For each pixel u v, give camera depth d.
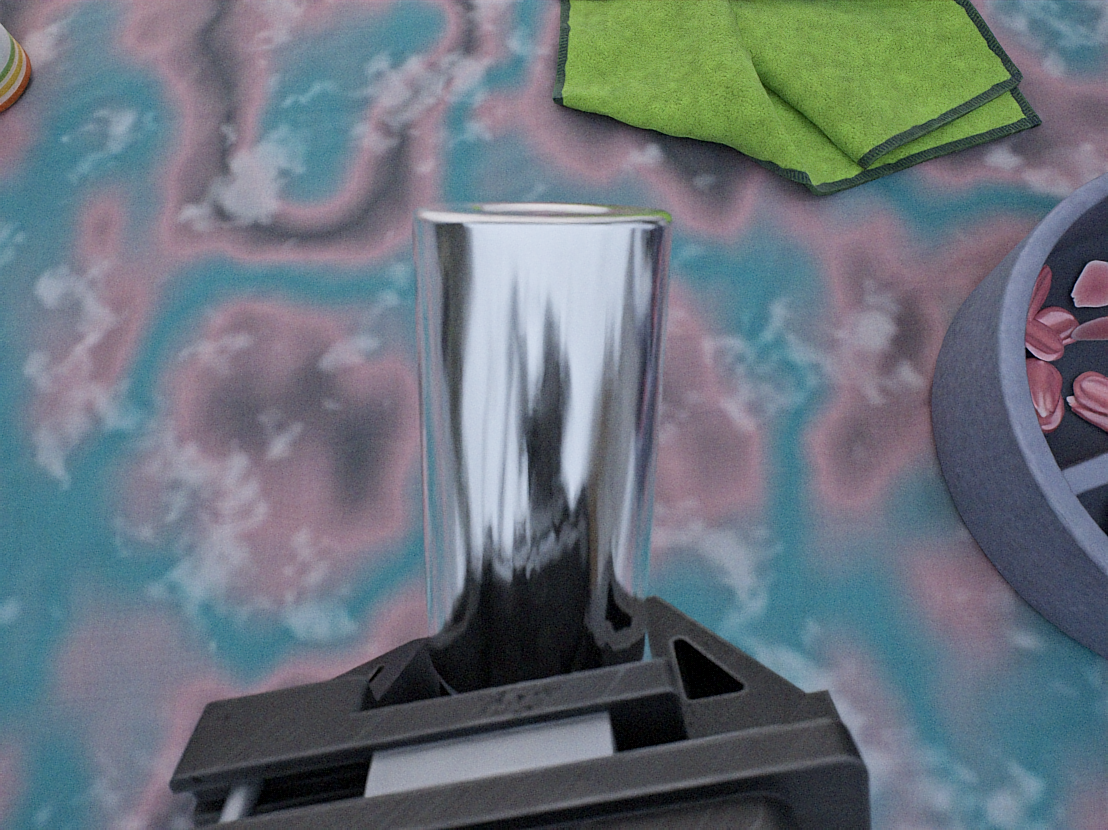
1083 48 0.340
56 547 0.277
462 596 0.148
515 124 0.336
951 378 0.265
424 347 0.140
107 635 0.266
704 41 0.320
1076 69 0.336
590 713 0.121
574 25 0.346
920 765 0.243
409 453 0.285
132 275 0.316
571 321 0.126
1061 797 0.239
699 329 0.299
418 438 0.287
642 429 0.142
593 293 0.126
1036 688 0.250
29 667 0.263
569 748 0.117
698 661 0.162
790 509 0.273
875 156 0.310
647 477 0.148
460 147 0.333
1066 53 0.339
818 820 0.109
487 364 0.130
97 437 0.291
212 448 0.289
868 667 0.254
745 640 0.258
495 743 0.121
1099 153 0.320
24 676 0.262
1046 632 0.256
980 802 0.239
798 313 0.300
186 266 0.317
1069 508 0.215
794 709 0.141
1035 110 0.329
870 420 0.283
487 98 0.341
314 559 0.273
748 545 0.269
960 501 0.263
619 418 0.136
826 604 0.261
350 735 0.125
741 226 0.314
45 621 0.268
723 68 0.309
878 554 0.267
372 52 0.353
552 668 0.148
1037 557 0.233
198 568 0.273
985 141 0.323
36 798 0.249
